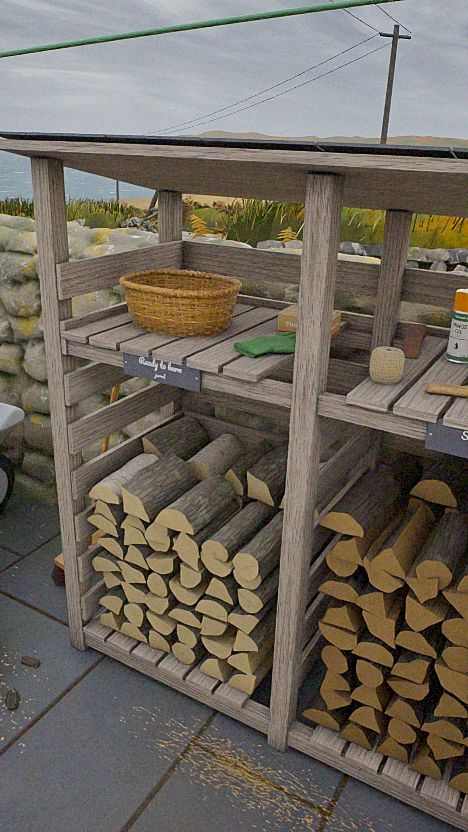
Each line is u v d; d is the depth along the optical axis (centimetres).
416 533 165.1
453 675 155.5
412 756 176.3
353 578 164.7
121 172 177.9
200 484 198.8
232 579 188.0
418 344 171.4
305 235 134.3
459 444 132.4
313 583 182.1
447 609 156.0
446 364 162.5
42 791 174.9
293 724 187.6
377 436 200.8
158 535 191.4
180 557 190.2
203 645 205.2
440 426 133.3
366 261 208.4
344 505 161.3
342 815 171.4
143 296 175.6
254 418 236.5
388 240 179.9
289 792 177.7
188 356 163.2
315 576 182.2
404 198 152.6
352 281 193.1
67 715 198.5
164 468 203.7
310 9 47.9
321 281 135.8
